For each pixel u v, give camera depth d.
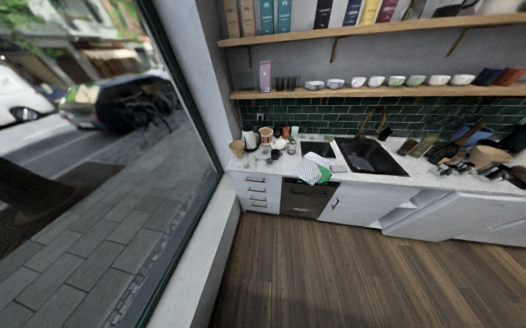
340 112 1.115
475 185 0.730
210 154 1.315
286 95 0.891
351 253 1.226
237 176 1.084
